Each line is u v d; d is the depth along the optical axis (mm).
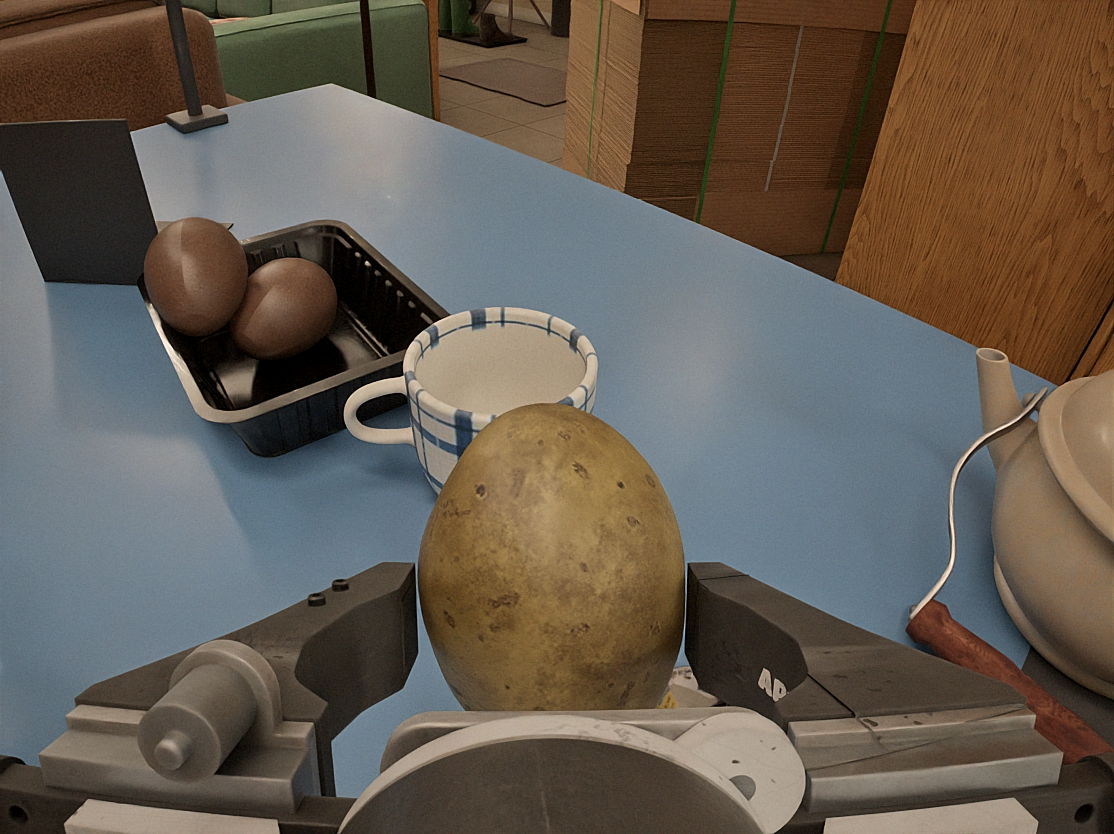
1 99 810
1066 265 617
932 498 366
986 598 314
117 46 895
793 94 1798
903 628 301
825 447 394
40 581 293
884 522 351
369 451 374
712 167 1886
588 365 313
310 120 811
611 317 490
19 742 235
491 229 590
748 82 1747
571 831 55
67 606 285
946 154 651
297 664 118
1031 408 304
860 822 85
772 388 435
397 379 311
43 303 476
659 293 520
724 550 333
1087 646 249
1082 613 247
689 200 1933
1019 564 276
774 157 1909
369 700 150
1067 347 649
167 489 343
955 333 729
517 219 608
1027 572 271
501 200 639
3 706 245
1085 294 616
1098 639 243
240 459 364
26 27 872
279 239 462
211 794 88
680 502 356
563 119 3105
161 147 734
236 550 317
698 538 338
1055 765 89
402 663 159
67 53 851
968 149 634
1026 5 540
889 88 1853
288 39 1937
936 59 616
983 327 704
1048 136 578
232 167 687
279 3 2364
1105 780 89
